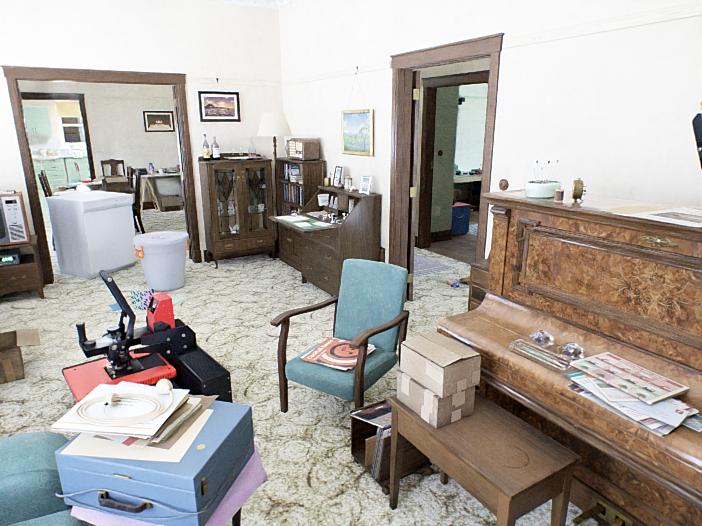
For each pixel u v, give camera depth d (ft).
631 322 5.695
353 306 10.014
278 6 18.736
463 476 5.525
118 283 17.113
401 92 13.247
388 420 7.100
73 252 17.633
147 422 4.810
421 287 16.552
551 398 5.657
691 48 7.130
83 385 8.831
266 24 18.776
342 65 15.485
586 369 5.479
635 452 4.854
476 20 10.523
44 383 10.513
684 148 7.401
